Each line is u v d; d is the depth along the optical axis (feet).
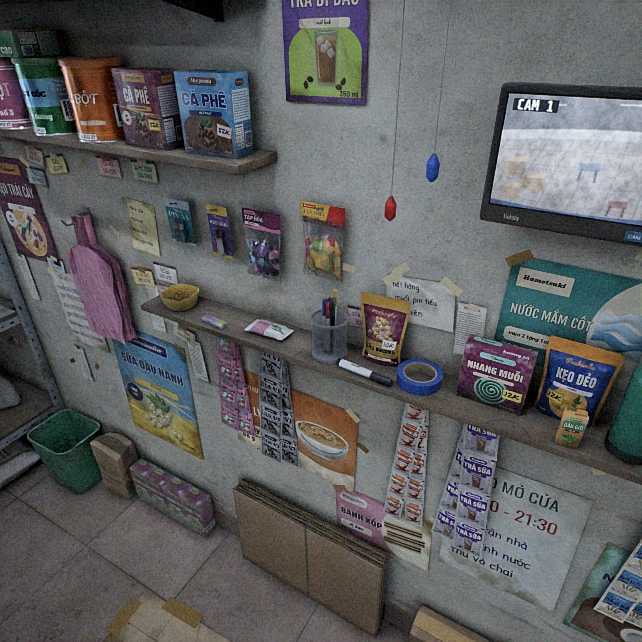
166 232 4.278
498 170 2.423
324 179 3.232
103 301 5.027
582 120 2.151
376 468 4.326
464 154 2.709
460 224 2.906
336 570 5.030
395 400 3.831
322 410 4.315
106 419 6.719
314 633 5.306
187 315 4.161
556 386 2.951
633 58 2.158
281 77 3.048
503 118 2.306
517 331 3.026
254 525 5.515
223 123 3.060
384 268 3.317
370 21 2.635
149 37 3.411
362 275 3.436
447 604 4.731
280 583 5.782
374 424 4.077
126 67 3.342
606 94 2.068
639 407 2.560
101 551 6.146
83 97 3.433
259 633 5.309
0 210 5.543
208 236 4.036
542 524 3.648
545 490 3.489
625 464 2.735
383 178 3.018
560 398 2.959
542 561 3.821
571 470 3.312
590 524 3.440
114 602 5.603
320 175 3.233
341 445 4.406
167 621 5.407
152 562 6.017
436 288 3.178
